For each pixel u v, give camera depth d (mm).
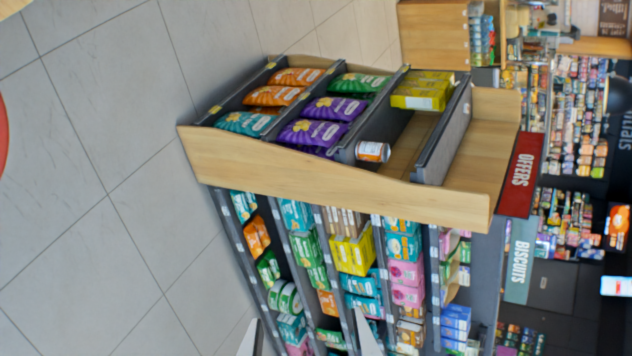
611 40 5596
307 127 1881
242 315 2725
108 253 1847
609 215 6100
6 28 1350
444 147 1779
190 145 2095
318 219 2068
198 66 2150
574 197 6796
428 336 2713
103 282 1839
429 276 2392
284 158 1843
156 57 1927
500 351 2515
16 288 1500
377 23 3821
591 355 4968
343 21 3306
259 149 1883
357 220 2031
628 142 6231
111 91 1758
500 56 4220
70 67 1585
